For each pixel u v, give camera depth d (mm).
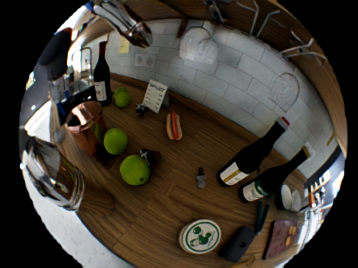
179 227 166
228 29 215
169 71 446
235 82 347
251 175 309
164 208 192
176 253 115
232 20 148
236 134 464
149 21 282
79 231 88
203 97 454
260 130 399
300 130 266
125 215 154
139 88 566
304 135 257
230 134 449
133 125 342
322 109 123
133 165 181
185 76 430
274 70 228
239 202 231
